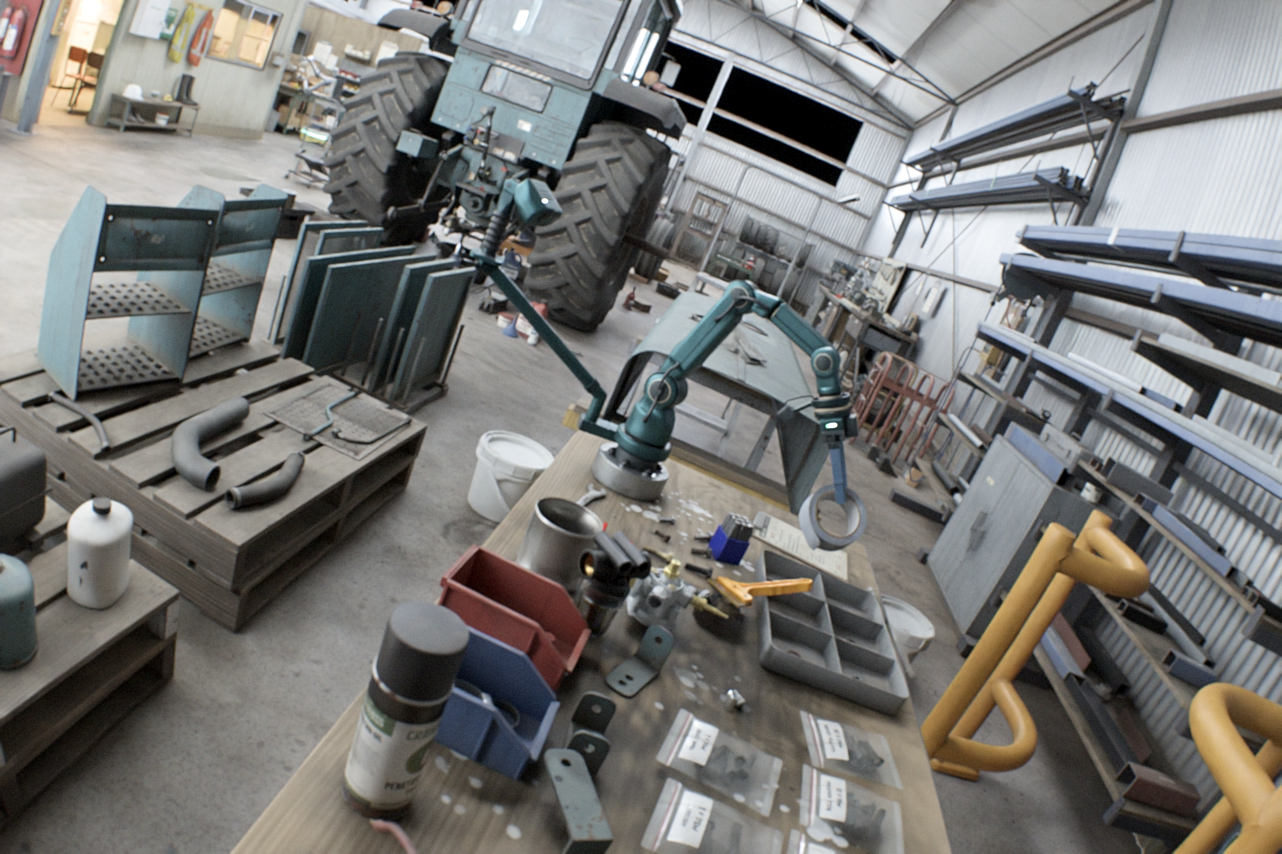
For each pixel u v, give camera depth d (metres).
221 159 7.697
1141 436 3.640
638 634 1.013
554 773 0.655
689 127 16.213
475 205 6.099
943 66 10.934
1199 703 1.088
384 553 2.406
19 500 1.212
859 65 14.197
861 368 11.559
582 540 1.002
